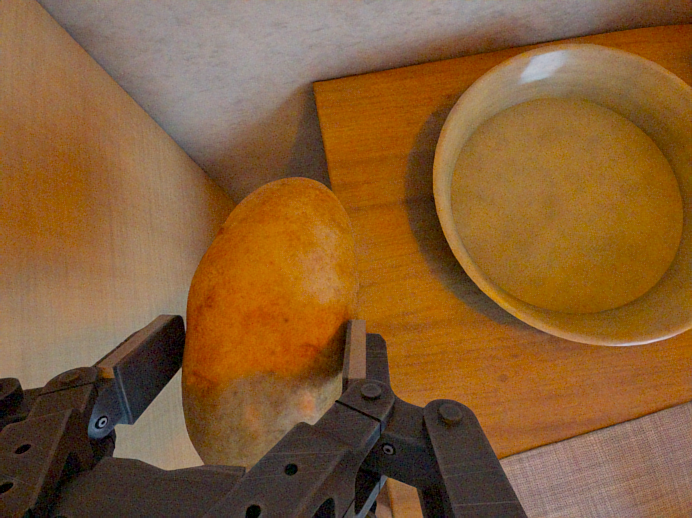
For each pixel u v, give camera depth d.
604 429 0.243
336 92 0.293
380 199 0.277
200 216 0.381
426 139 0.283
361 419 0.076
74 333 0.175
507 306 0.219
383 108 0.289
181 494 0.061
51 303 0.164
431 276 0.266
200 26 0.227
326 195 0.147
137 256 0.244
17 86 0.165
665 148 0.263
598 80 0.260
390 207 0.275
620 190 0.264
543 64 0.252
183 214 0.336
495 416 0.249
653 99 0.253
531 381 0.251
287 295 0.115
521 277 0.256
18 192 0.156
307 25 0.241
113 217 0.224
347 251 0.134
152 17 0.215
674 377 0.248
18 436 0.067
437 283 0.265
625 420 0.245
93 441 0.093
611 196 0.263
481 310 0.261
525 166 0.269
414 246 0.270
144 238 0.258
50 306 0.163
